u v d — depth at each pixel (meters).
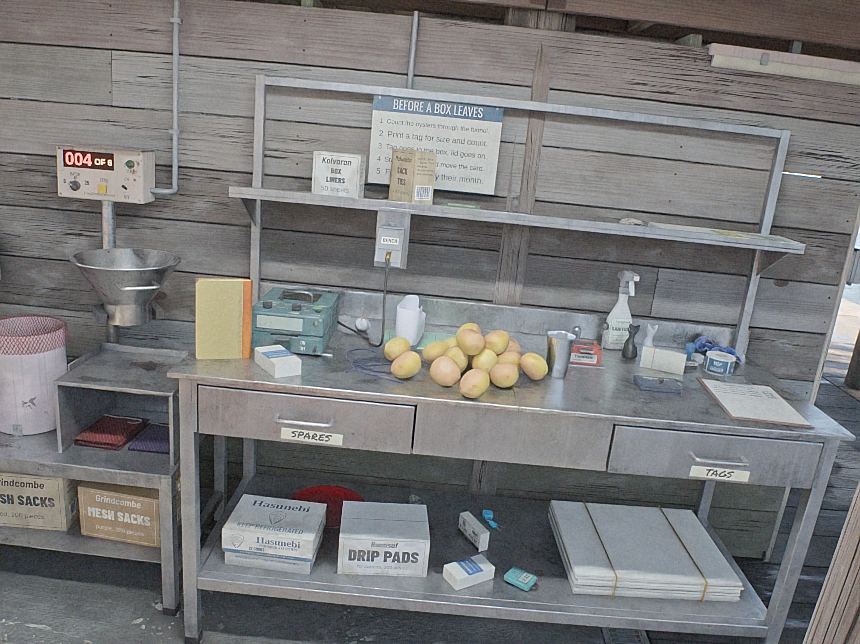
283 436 1.732
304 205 2.291
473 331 1.846
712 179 2.241
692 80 2.157
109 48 2.164
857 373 4.923
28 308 2.409
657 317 2.393
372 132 2.165
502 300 2.359
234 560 1.959
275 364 1.709
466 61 2.156
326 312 1.936
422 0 2.322
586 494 2.569
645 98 2.177
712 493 2.460
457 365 1.776
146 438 2.104
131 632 1.969
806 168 2.224
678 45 2.129
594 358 2.041
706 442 1.716
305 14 2.125
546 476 2.551
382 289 2.366
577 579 1.974
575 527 2.211
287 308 1.932
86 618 2.001
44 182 2.284
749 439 1.712
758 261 2.233
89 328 2.425
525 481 2.559
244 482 2.428
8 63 2.178
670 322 2.333
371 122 2.213
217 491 2.489
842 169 2.222
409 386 1.756
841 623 0.252
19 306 2.408
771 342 2.392
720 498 2.565
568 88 2.172
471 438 1.731
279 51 2.157
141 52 2.337
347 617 2.135
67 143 2.092
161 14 2.131
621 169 2.239
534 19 2.125
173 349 2.267
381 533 1.976
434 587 1.958
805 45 2.334
